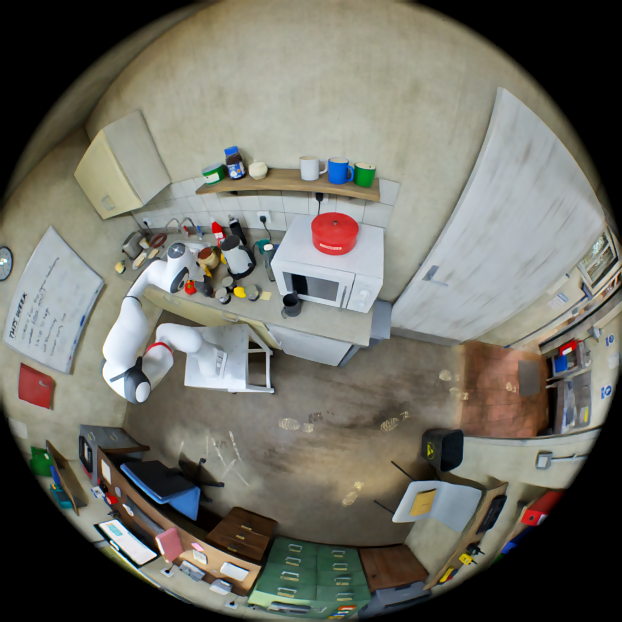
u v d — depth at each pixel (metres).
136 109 0.320
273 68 0.293
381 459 1.171
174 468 0.803
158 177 0.759
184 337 0.615
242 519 0.761
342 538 0.723
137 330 0.380
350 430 1.343
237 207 1.027
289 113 0.488
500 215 0.419
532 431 0.729
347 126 0.498
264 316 0.925
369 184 0.604
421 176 0.579
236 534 0.545
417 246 0.925
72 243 0.639
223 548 0.346
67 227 0.534
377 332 1.282
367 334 0.850
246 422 1.413
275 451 1.277
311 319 0.904
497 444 0.529
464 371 1.454
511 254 0.516
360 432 1.325
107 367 0.316
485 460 0.546
